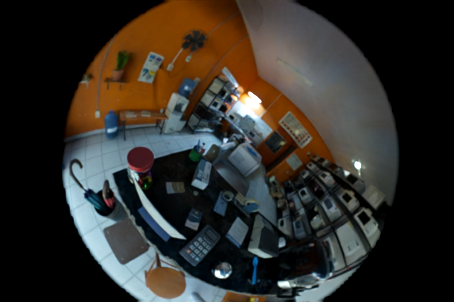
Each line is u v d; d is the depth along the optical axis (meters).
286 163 3.580
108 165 0.504
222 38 0.822
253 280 0.160
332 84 0.686
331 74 0.530
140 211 0.165
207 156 0.858
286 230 1.626
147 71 0.615
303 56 0.702
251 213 0.531
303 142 3.166
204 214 0.344
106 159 0.498
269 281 0.161
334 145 2.041
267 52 1.278
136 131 1.164
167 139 1.709
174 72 1.015
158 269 0.181
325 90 0.985
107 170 0.469
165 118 1.430
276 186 3.550
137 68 0.447
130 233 0.239
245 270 0.205
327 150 2.611
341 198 0.868
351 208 0.520
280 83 2.354
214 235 0.266
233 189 0.599
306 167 2.995
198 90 1.852
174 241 0.186
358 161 0.956
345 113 0.835
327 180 1.545
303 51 0.587
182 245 0.192
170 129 1.792
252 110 3.535
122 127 0.853
